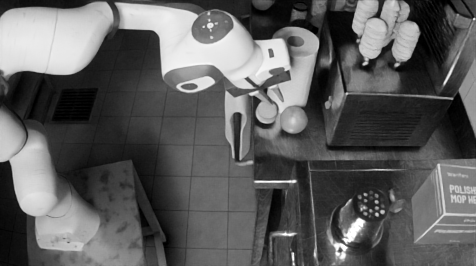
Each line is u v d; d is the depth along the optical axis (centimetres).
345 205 72.6
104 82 243.8
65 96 236.6
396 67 93.9
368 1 89.3
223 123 225.1
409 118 95.6
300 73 100.5
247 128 136.9
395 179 83.6
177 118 226.9
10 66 52.7
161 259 157.5
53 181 78.5
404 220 77.6
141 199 138.8
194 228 187.6
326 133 107.5
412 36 84.4
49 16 52.8
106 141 216.9
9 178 200.4
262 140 108.9
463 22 68.3
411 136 102.3
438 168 68.1
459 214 62.0
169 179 203.4
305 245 74.9
